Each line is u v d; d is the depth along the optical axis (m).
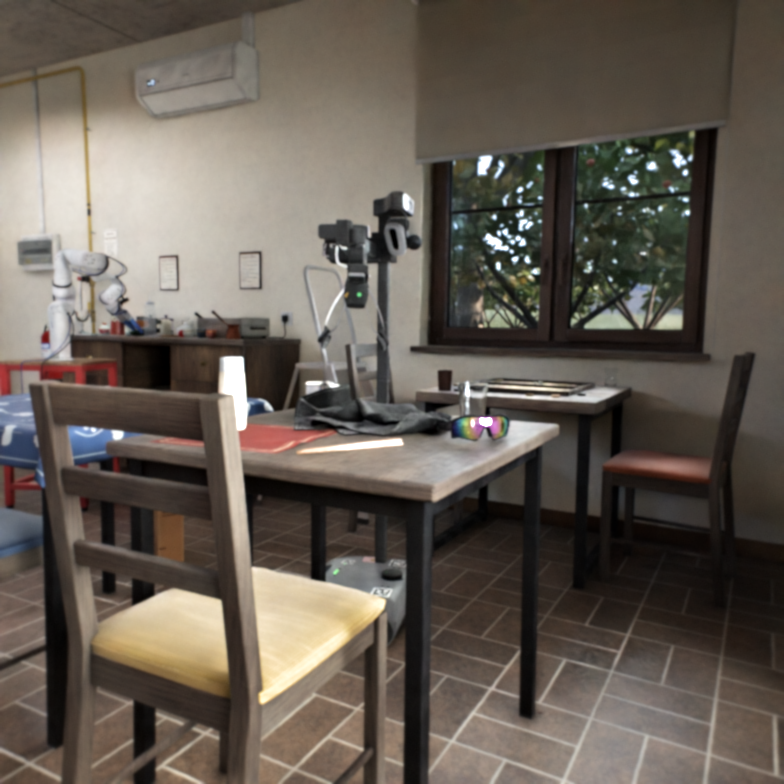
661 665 2.011
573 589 2.564
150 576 1.027
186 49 4.293
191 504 0.952
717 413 2.980
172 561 1.011
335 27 3.760
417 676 1.117
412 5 3.529
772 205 2.824
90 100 4.751
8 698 1.810
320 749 1.595
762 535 2.936
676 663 2.025
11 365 3.494
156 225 4.546
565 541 3.127
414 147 3.584
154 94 4.189
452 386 3.015
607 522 2.614
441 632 2.192
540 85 3.223
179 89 4.088
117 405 0.981
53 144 4.976
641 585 2.618
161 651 1.089
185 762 1.549
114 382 3.793
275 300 4.113
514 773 1.522
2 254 5.373
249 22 3.981
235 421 0.905
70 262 3.633
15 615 2.305
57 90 4.905
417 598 1.106
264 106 4.037
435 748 1.603
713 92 2.880
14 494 3.588
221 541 0.929
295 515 3.488
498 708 1.770
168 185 4.464
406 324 3.689
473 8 3.358
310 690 1.113
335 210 3.854
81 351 4.245
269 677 1.018
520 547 3.033
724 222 2.912
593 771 1.535
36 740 1.632
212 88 4.001
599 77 3.093
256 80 4.012
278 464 1.184
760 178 2.838
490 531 3.259
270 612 1.226
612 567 2.804
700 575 2.737
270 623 1.179
